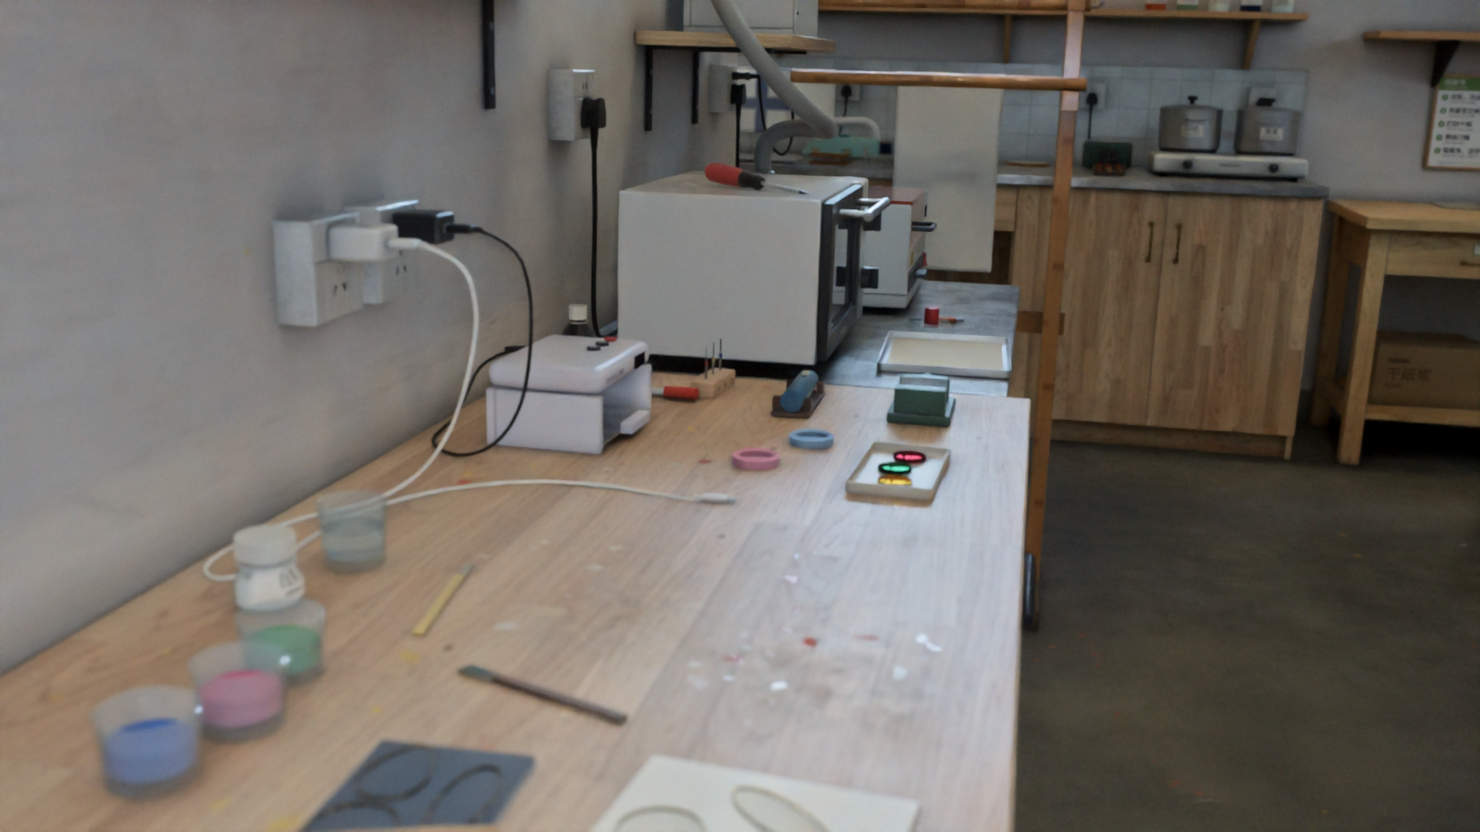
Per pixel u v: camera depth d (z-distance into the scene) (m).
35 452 0.891
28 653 0.899
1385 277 4.839
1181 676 2.845
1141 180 4.331
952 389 1.710
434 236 1.276
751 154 4.845
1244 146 4.500
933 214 3.232
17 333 0.867
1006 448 1.451
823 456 1.402
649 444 1.428
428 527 1.160
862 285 2.040
